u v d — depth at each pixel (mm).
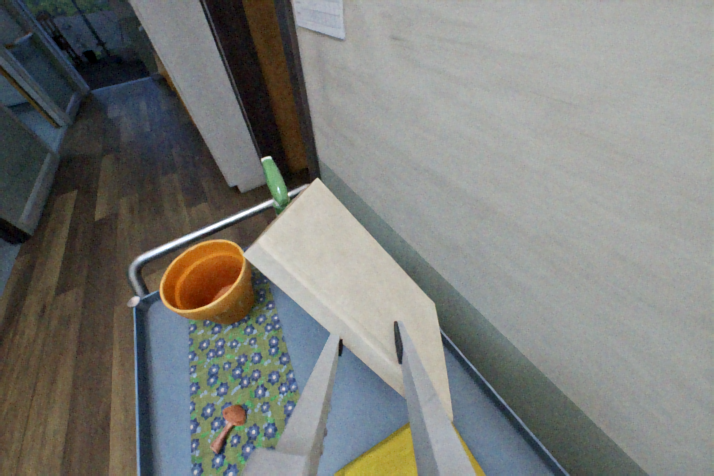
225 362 440
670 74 172
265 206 607
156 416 395
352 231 204
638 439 310
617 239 239
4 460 1073
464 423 363
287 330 471
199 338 471
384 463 333
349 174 707
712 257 193
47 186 2418
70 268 1754
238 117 1777
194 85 1528
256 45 1566
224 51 1409
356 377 411
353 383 406
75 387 1244
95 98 4124
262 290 529
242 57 1463
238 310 451
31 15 3626
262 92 1639
